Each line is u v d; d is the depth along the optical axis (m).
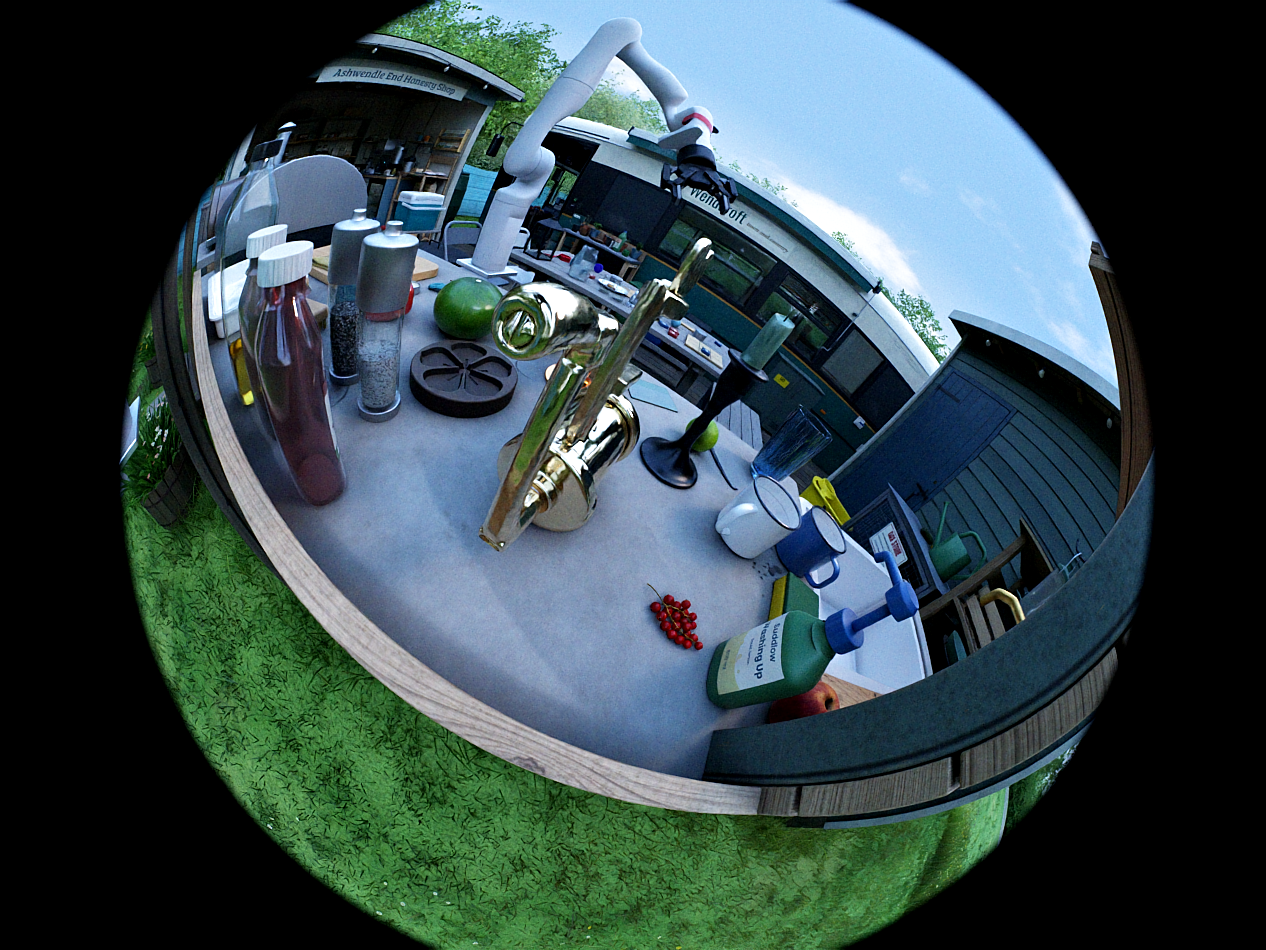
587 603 0.245
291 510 0.144
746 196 2.313
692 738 0.198
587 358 0.115
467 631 0.182
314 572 0.096
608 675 0.211
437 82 0.768
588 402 0.186
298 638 0.597
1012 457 0.958
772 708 0.232
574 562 0.265
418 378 0.271
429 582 0.188
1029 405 0.859
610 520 0.318
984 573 0.689
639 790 0.107
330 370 0.221
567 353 0.115
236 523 0.328
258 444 0.140
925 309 30.616
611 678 0.210
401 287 0.168
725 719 0.222
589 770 0.107
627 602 0.264
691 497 0.413
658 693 0.217
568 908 0.326
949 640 0.518
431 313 0.394
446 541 0.215
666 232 2.886
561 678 0.193
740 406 2.249
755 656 0.211
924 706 0.083
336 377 0.223
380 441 0.230
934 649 0.996
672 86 0.294
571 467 0.197
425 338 0.351
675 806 0.105
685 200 2.590
